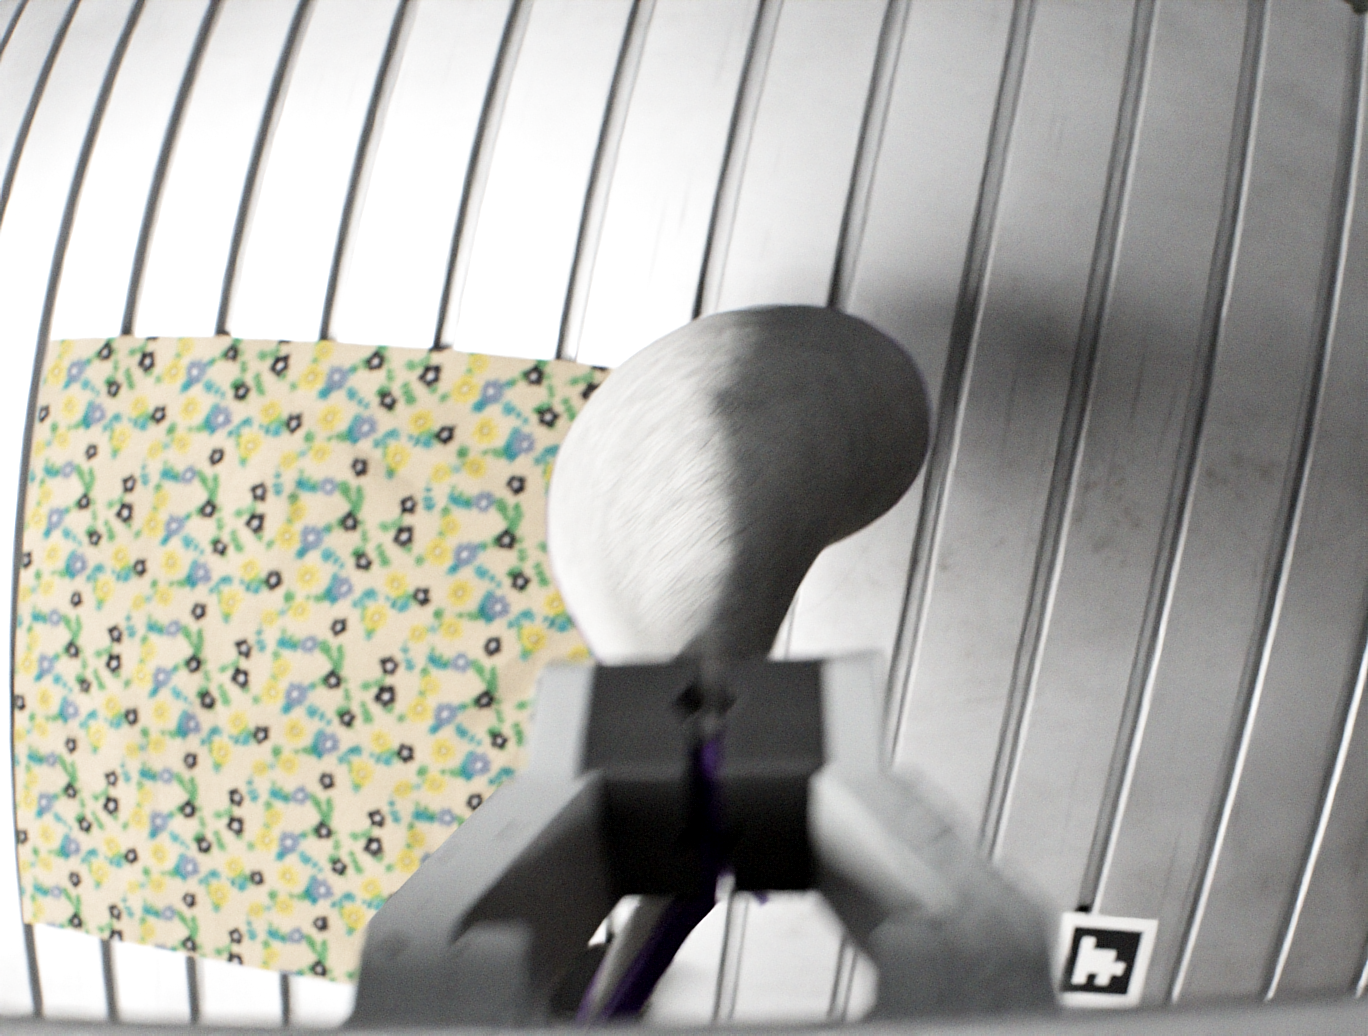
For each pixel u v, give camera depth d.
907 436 0.320
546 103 0.460
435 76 0.446
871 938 0.115
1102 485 0.555
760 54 0.473
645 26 0.460
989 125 0.486
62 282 0.448
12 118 0.398
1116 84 0.482
